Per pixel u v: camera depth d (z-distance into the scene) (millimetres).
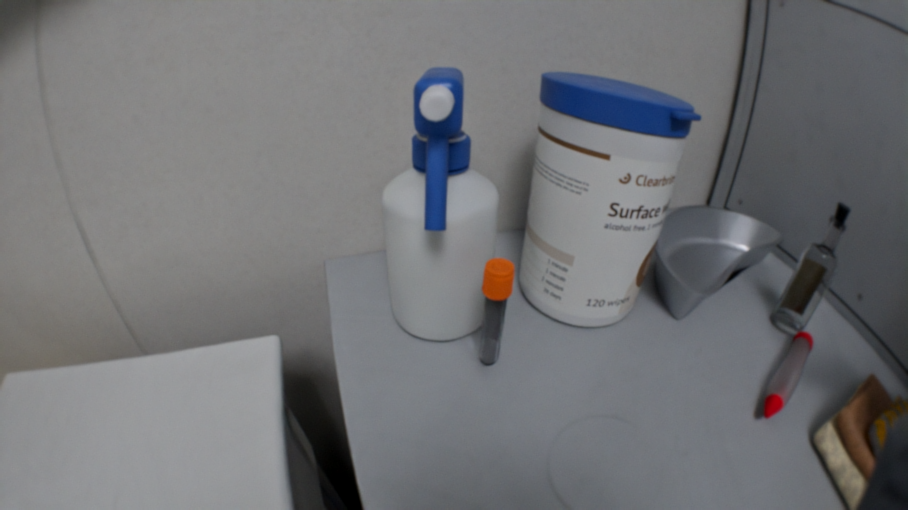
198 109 229
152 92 204
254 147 265
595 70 319
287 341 387
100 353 301
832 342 246
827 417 180
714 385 225
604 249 233
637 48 315
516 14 268
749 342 258
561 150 218
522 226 402
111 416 187
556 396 227
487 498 173
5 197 163
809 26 226
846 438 137
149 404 204
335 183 309
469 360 252
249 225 301
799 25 239
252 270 326
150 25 172
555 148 222
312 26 227
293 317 372
